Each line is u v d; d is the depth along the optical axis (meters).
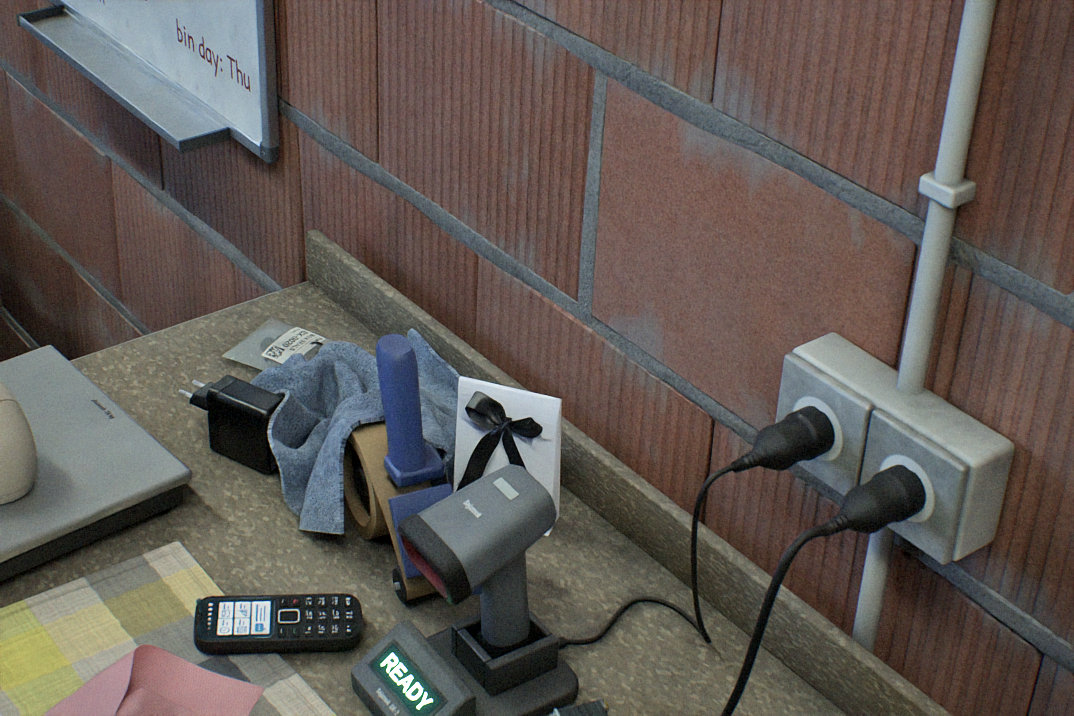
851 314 1.312
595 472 1.570
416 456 1.449
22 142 2.629
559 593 1.497
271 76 1.905
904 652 1.382
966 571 1.298
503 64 1.575
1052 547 1.221
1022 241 1.159
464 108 1.648
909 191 1.226
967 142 1.155
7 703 1.365
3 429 1.482
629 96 1.444
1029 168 1.137
